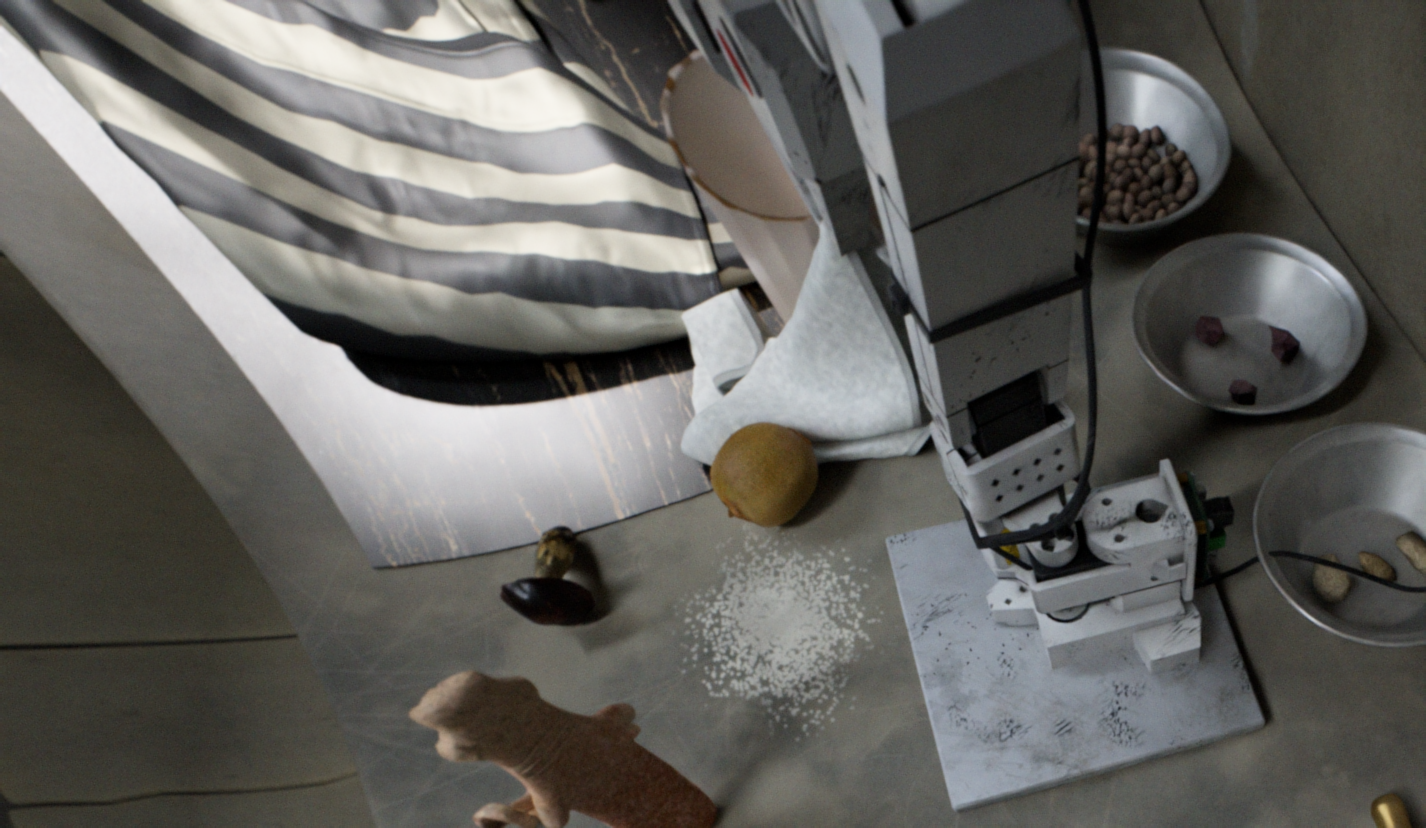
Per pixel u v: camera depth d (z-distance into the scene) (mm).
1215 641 428
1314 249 531
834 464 468
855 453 459
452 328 460
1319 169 533
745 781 406
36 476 1413
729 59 326
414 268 458
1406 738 423
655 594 438
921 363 281
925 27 184
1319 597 447
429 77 504
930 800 405
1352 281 523
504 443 463
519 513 450
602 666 424
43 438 1431
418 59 507
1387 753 420
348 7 513
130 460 1431
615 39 547
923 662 419
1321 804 410
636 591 438
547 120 501
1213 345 502
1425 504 455
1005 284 248
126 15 480
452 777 403
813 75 310
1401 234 485
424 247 465
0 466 1414
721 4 299
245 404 459
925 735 416
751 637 431
